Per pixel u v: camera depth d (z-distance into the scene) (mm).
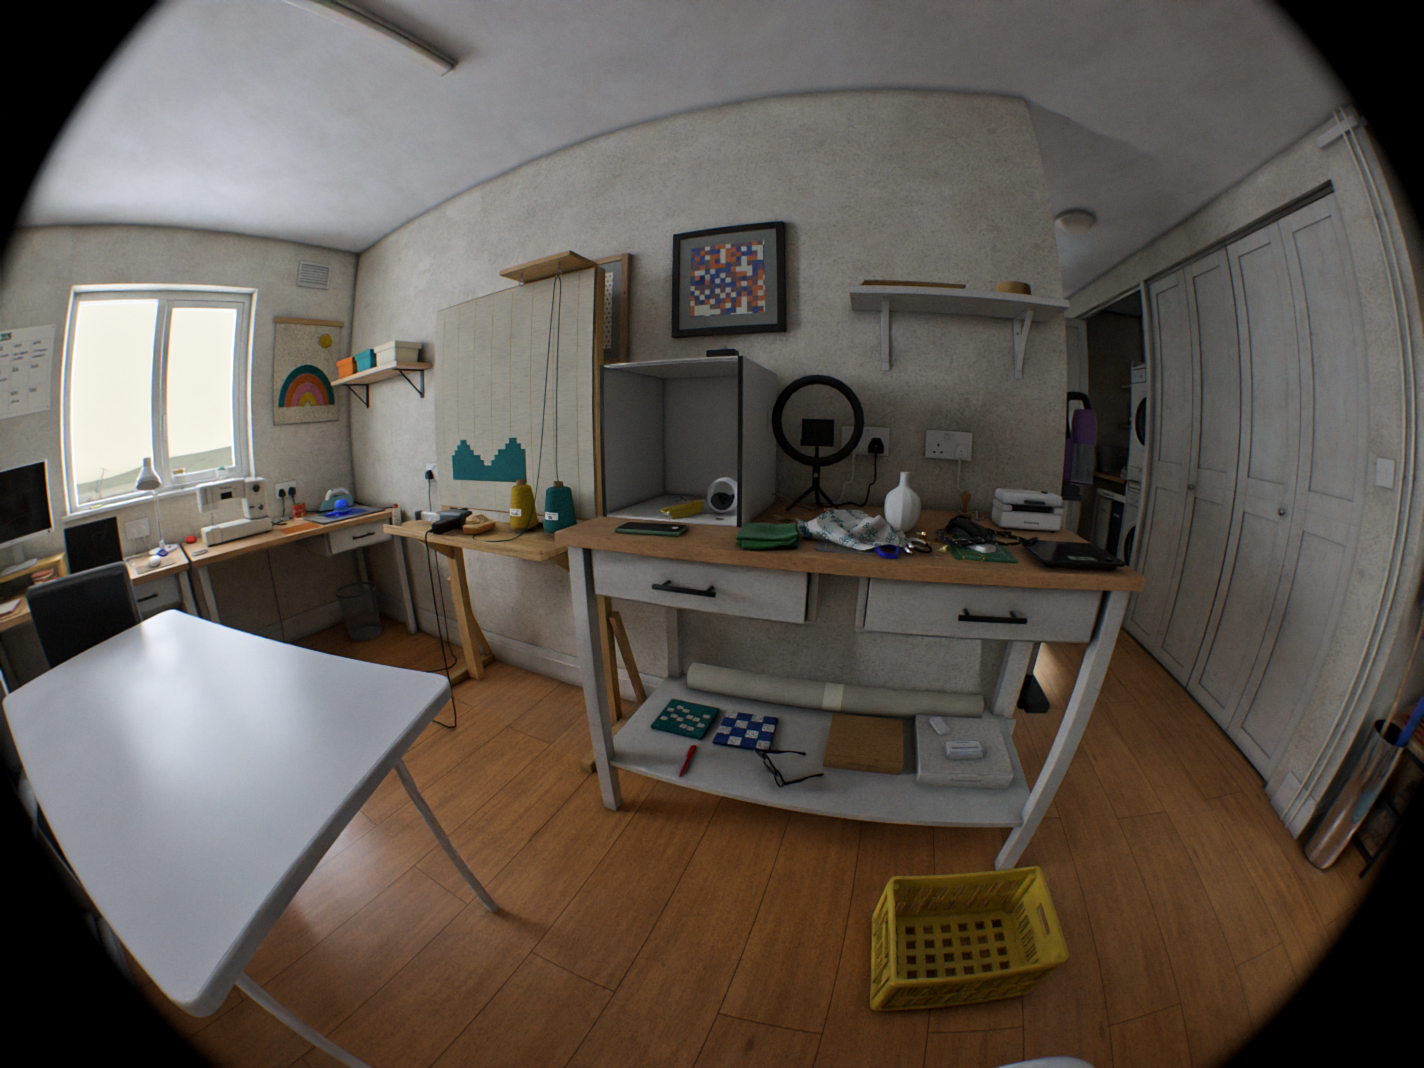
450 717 1530
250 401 1559
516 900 788
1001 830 960
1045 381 1113
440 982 487
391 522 2073
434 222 1764
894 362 1263
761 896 869
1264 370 876
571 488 1440
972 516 1186
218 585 1409
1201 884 441
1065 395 1097
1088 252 1930
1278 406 820
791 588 867
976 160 1026
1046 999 388
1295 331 639
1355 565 401
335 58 546
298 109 672
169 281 895
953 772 959
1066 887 680
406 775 615
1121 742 1168
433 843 906
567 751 1434
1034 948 540
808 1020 504
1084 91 723
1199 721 1088
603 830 1085
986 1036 357
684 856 1007
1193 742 994
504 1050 367
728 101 1220
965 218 1091
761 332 1366
